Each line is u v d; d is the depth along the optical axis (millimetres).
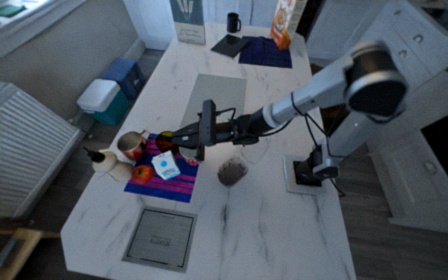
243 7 1852
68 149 1438
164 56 930
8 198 1089
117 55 2012
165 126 674
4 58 1062
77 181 1448
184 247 457
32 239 1026
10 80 1104
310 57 2229
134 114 705
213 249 456
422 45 1250
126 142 578
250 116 376
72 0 1406
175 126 675
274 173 576
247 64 903
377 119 259
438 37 1138
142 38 2368
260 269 435
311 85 268
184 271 429
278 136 657
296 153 618
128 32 2146
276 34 990
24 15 1107
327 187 553
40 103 1189
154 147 620
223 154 611
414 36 1303
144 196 528
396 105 210
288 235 477
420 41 1263
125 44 2122
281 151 622
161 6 1979
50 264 1141
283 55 952
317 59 2286
